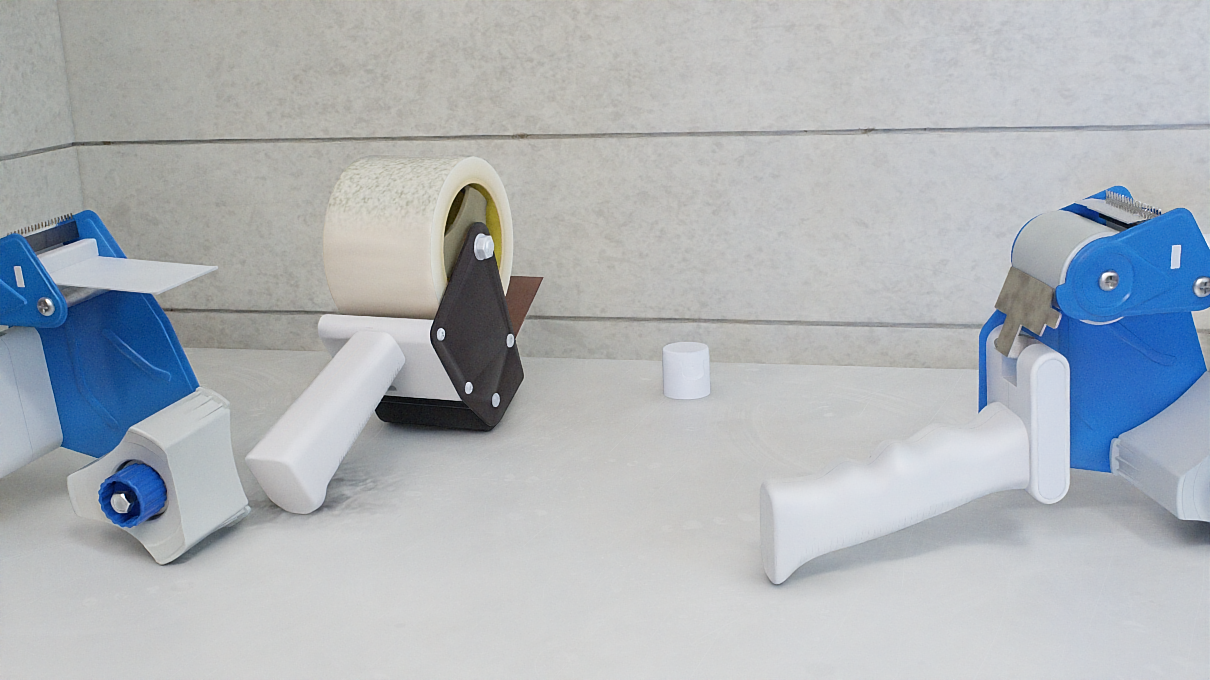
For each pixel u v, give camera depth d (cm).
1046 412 64.4
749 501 77.2
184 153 121.5
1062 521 72.5
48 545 75.6
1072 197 103.4
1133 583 65.1
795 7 105.2
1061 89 101.7
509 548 72.4
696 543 71.9
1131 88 100.5
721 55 107.5
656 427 90.5
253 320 123.8
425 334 83.1
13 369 75.9
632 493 79.2
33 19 118.4
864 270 108.7
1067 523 72.3
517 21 111.0
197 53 118.9
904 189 106.4
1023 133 103.2
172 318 125.9
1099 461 71.1
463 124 114.3
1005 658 58.7
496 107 113.2
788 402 94.4
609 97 110.6
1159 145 100.9
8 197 116.0
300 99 117.5
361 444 89.9
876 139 106.0
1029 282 64.9
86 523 78.5
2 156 115.8
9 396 75.6
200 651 62.6
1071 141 102.4
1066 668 57.6
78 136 123.9
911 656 59.2
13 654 63.2
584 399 97.2
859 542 66.1
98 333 76.4
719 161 109.5
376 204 84.6
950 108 104.1
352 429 80.2
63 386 78.3
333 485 82.7
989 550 69.4
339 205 85.5
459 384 86.3
